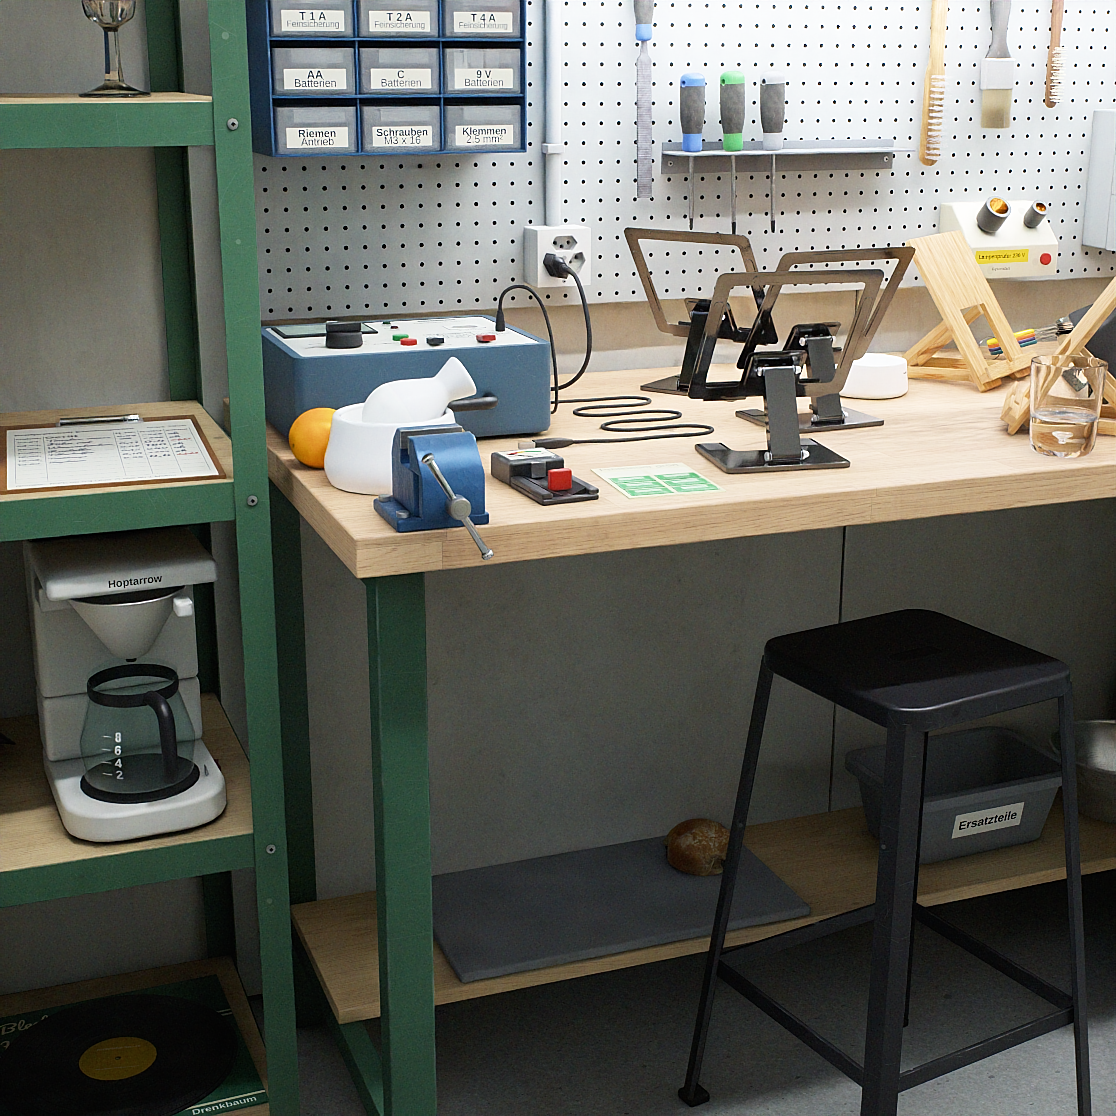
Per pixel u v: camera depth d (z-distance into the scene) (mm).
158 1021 2178
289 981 1895
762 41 2240
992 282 2474
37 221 2020
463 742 2423
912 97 2343
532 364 1888
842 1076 2243
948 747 2554
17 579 2129
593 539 1600
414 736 1644
